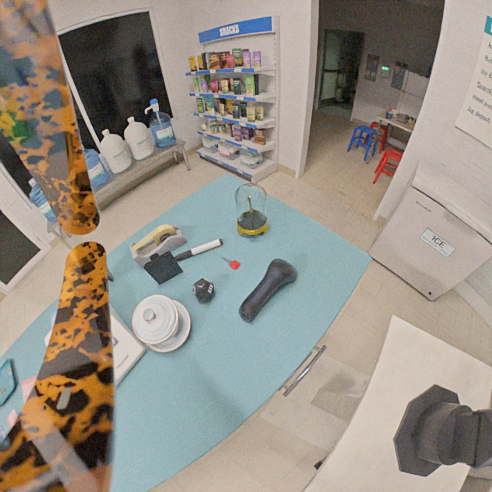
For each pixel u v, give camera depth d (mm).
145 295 448
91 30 853
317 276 450
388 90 2508
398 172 1244
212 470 672
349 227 1684
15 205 1227
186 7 1214
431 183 798
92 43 963
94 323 68
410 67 1875
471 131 607
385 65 2186
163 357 357
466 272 783
